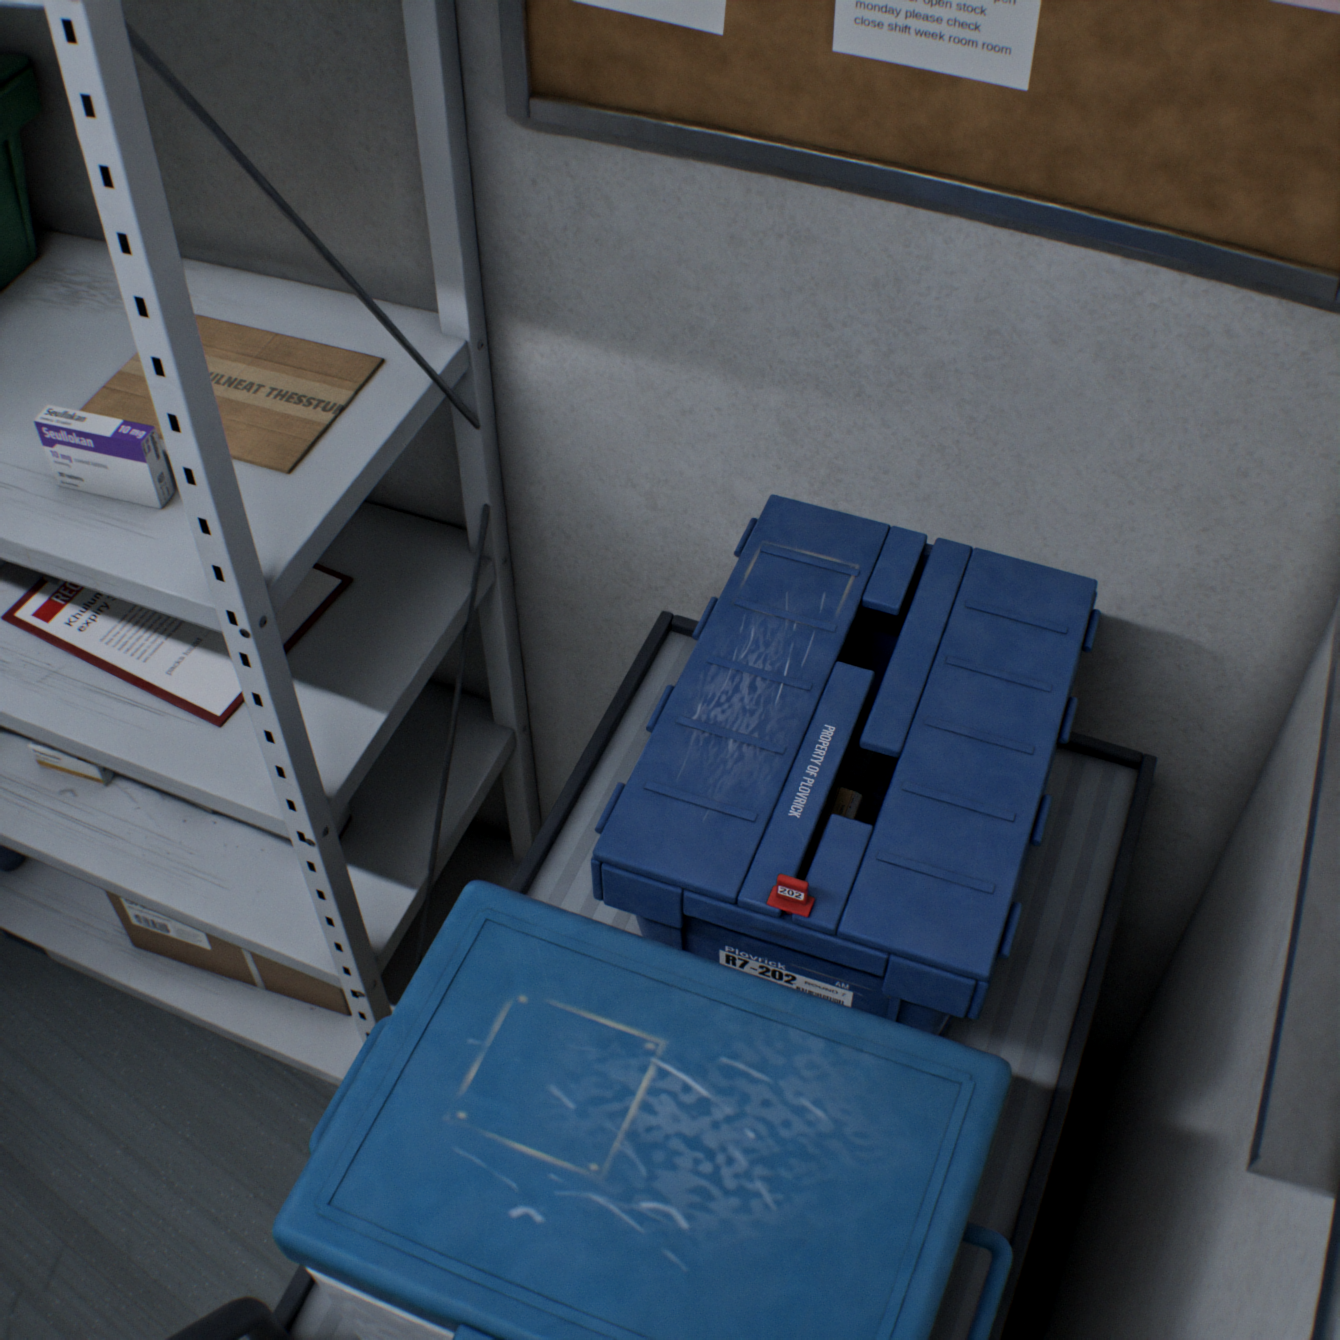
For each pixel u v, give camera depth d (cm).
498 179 131.4
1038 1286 180.9
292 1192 87.1
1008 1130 116.3
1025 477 132.7
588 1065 92.5
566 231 132.8
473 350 143.2
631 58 115.9
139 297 95.9
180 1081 200.5
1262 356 114.4
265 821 143.1
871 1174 87.5
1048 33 101.3
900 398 132.0
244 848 174.2
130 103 86.6
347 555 164.5
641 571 161.5
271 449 131.4
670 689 118.1
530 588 170.8
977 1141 88.8
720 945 113.5
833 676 117.6
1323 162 99.5
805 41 109.2
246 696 127.0
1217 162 103.0
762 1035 93.7
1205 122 101.2
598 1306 82.4
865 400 133.6
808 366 133.4
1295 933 73.4
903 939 102.2
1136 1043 179.9
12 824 176.3
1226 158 102.5
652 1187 87.2
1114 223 109.1
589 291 136.8
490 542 162.1
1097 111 104.1
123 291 96.1
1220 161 102.9
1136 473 127.5
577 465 153.8
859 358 130.6
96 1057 202.6
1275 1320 73.4
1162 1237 115.9
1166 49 98.6
